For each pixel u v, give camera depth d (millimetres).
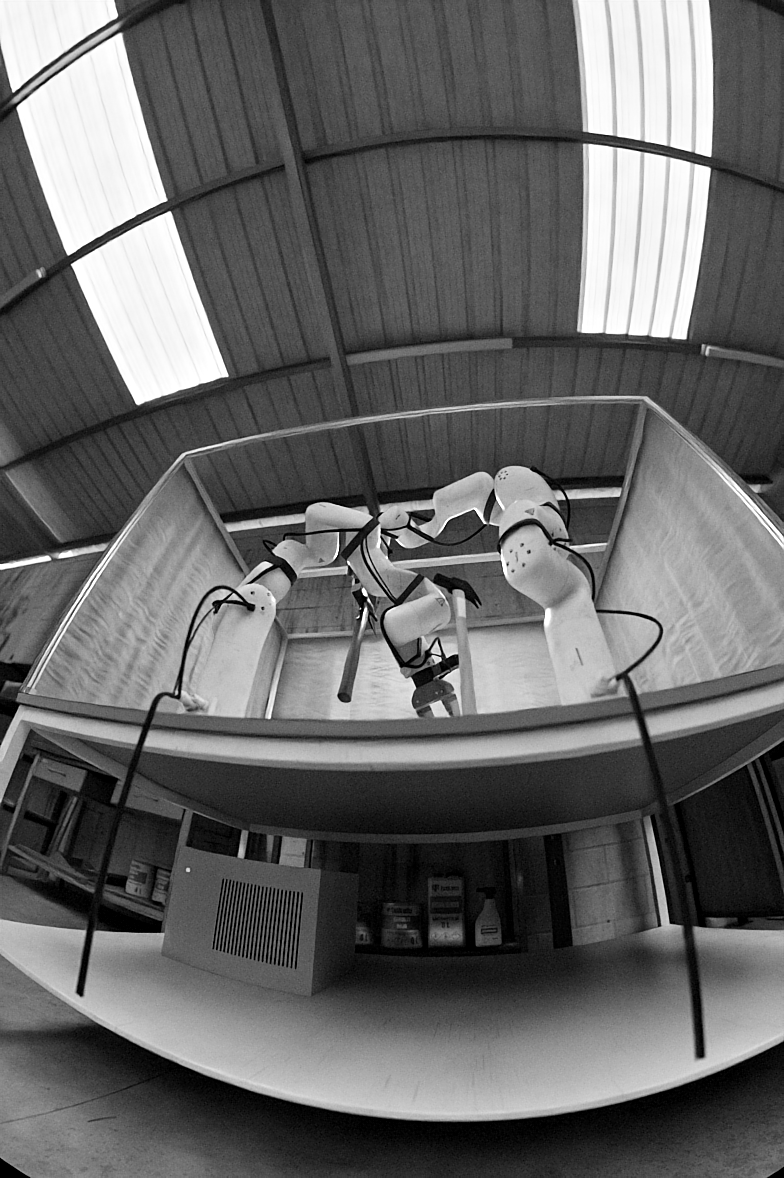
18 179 1161
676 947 573
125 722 522
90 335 2308
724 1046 148
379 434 3211
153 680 1040
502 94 1218
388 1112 169
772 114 773
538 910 1403
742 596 743
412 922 1193
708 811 1310
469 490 951
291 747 475
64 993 233
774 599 626
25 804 1420
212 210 1774
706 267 1832
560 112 1254
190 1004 357
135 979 380
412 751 451
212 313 2327
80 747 682
